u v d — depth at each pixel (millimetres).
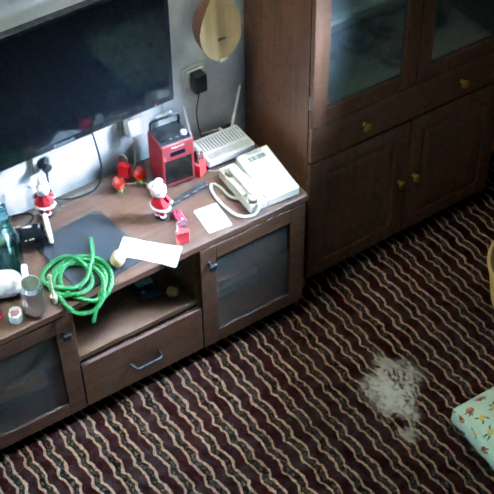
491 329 3968
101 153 3715
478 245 4240
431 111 3884
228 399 3787
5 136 3311
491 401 3640
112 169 3784
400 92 3731
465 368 3855
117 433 3700
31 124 3339
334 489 3545
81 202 3663
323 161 3723
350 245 4084
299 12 3375
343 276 4147
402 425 3703
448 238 4267
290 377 3844
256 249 3834
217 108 3883
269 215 3625
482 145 4172
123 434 3697
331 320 4009
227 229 3572
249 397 3791
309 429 3700
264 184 3649
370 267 4174
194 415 3745
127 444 3671
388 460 3613
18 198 3631
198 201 3657
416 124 3878
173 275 3786
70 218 3615
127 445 3668
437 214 4353
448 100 3898
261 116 3847
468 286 4104
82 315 3365
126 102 3492
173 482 3572
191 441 3676
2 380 3479
